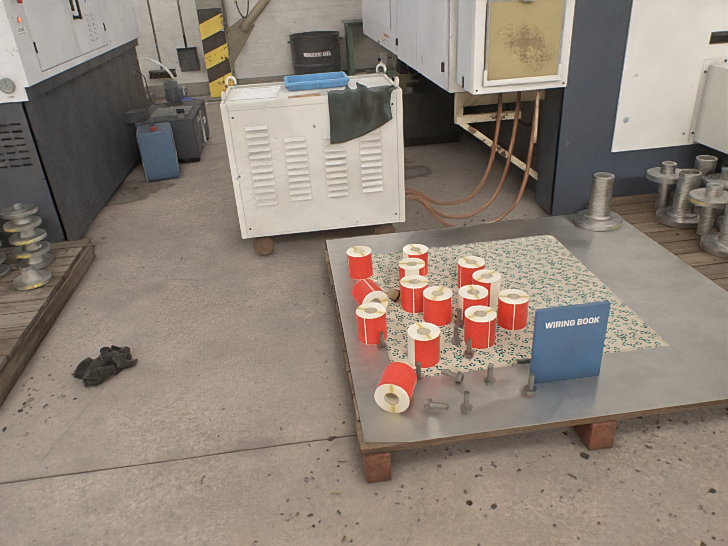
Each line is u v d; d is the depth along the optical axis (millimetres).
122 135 4112
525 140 3317
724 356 1760
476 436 1544
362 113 2537
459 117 2936
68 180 3056
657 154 2937
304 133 2557
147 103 4938
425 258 2294
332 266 2455
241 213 2683
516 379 1722
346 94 2489
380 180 2700
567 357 1669
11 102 2635
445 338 1932
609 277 2230
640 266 2293
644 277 2214
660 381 1676
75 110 3267
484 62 2576
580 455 1602
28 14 2679
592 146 2873
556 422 1559
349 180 2681
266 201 2675
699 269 2250
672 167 2685
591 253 2418
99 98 3703
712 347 1803
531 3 2443
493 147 2971
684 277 2196
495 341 1899
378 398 1618
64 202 2972
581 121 2807
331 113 2526
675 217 2624
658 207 2789
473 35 2499
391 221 2801
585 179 2949
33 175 2791
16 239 2576
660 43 2676
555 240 2547
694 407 1599
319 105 2511
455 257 2459
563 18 2486
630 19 2612
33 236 2595
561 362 1675
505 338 1911
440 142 4474
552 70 2581
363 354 1881
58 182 2926
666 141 2901
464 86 2707
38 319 2284
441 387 1711
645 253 2389
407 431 1557
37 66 2713
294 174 2625
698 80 2779
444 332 1963
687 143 2921
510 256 2436
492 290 2055
